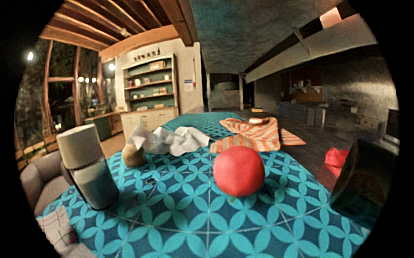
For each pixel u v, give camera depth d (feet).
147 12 7.082
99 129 10.120
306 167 0.549
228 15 0.741
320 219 0.220
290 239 0.205
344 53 3.271
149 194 0.464
